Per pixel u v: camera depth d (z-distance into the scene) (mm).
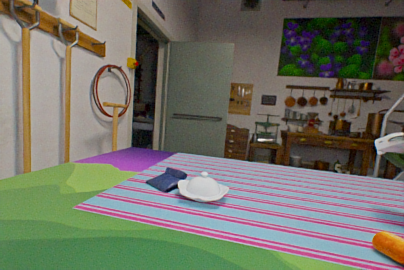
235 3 3896
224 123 2824
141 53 4179
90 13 1397
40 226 440
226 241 444
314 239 479
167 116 2919
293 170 1158
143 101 4503
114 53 1693
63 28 1185
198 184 623
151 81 4419
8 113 982
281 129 3918
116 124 1477
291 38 3733
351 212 651
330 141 3161
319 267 388
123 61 1824
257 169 1108
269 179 939
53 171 798
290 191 800
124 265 351
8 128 989
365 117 3591
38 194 590
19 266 330
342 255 429
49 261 346
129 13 1836
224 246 426
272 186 842
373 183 1026
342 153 3723
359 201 755
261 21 3823
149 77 4420
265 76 3895
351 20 3502
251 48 3905
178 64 2824
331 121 3363
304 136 3237
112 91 1719
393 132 3518
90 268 339
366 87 3363
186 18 3362
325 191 836
